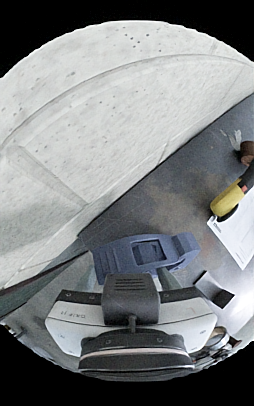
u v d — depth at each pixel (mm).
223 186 410
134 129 152
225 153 434
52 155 95
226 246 375
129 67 75
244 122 481
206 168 417
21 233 140
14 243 140
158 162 407
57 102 66
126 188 371
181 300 94
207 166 418
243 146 401
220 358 227
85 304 88
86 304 89
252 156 374
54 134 81
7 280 201
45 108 62
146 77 89
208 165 419
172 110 172
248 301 343
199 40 57
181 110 191
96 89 75
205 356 876
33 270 313
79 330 61
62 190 155
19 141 65
